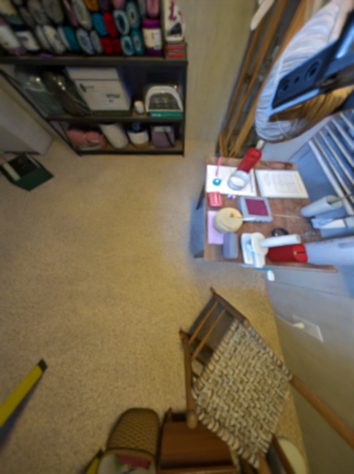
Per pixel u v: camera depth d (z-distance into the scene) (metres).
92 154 1.296
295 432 0.599
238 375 0.404
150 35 0.605
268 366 0.409
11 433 0.593
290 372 0.388
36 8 0.542
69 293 0.817
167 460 0.453
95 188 1.133
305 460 0.569
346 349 0.436
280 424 0.610
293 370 0.640
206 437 0.508
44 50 0.662
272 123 0.100
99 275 0.858
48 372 0.674
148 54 0.668
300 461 0.556
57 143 1.353
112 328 0.748
